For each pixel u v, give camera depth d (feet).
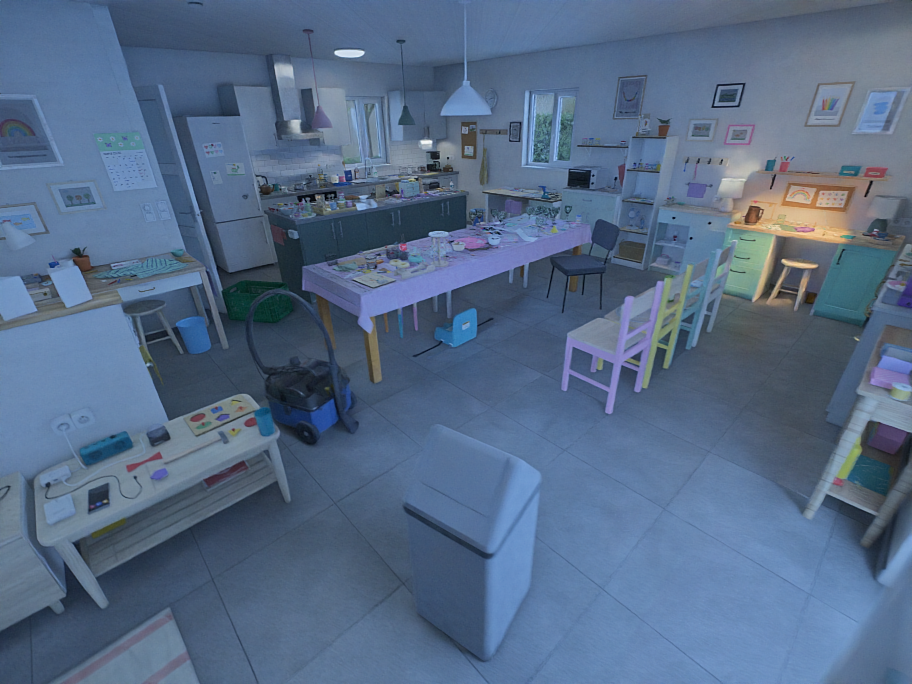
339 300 10.249
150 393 6.785
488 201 21.747
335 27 13.116
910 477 5.751
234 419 7.035
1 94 9.412
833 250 14.043
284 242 15.282
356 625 5.589
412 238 17.371
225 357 12.011
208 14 11.176
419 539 4.848
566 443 8.593
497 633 5.133
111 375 6.346
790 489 7.443
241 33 13.692
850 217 13.480
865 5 11.833
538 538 6.685
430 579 5.082
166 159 12.735
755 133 14.521
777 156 14.296
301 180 21.169
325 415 8.668
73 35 9.885
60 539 5.112
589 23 13.381
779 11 12.330
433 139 25.623
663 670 5.069
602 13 12.076
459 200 18.408
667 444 8.508
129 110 10.962
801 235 13.066
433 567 4.925
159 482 5.858
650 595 5.858
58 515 5.301
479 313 14.331
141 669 5.165
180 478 5.916
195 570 6.321
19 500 5.463
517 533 4.767
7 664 5.267
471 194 25.114
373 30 13.695
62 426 6.004
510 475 4.267
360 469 8.072
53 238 10.791
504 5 10.949
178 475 5.967
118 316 6.164
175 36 13.928
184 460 6.230
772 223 14.392
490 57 20.696
